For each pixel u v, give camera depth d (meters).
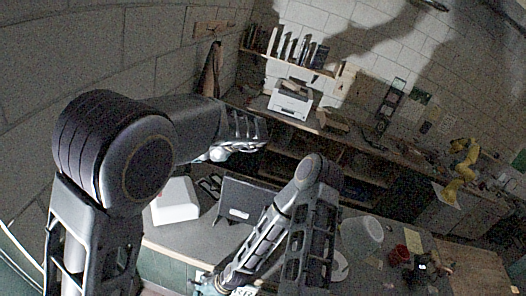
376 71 2.347
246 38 2.273
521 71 1.852
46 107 0.430
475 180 2.578
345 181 3.083
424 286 1.038
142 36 0.732
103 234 0.172
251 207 0.899
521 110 2.104
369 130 2.738
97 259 0.170
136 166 0.177
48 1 0.319
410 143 2.727
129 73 0.747
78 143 0.155
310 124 2.356
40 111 0.414
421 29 1.984
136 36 0.698
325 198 0.528
